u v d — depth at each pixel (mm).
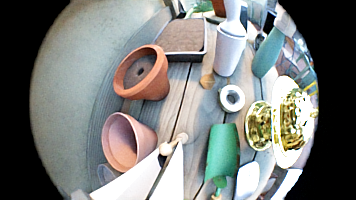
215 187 111
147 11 226
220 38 97
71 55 77
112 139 137
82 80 128
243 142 126
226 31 79
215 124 146
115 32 165
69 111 102
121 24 167
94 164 135
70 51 69
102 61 169
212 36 225
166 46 204
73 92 109
